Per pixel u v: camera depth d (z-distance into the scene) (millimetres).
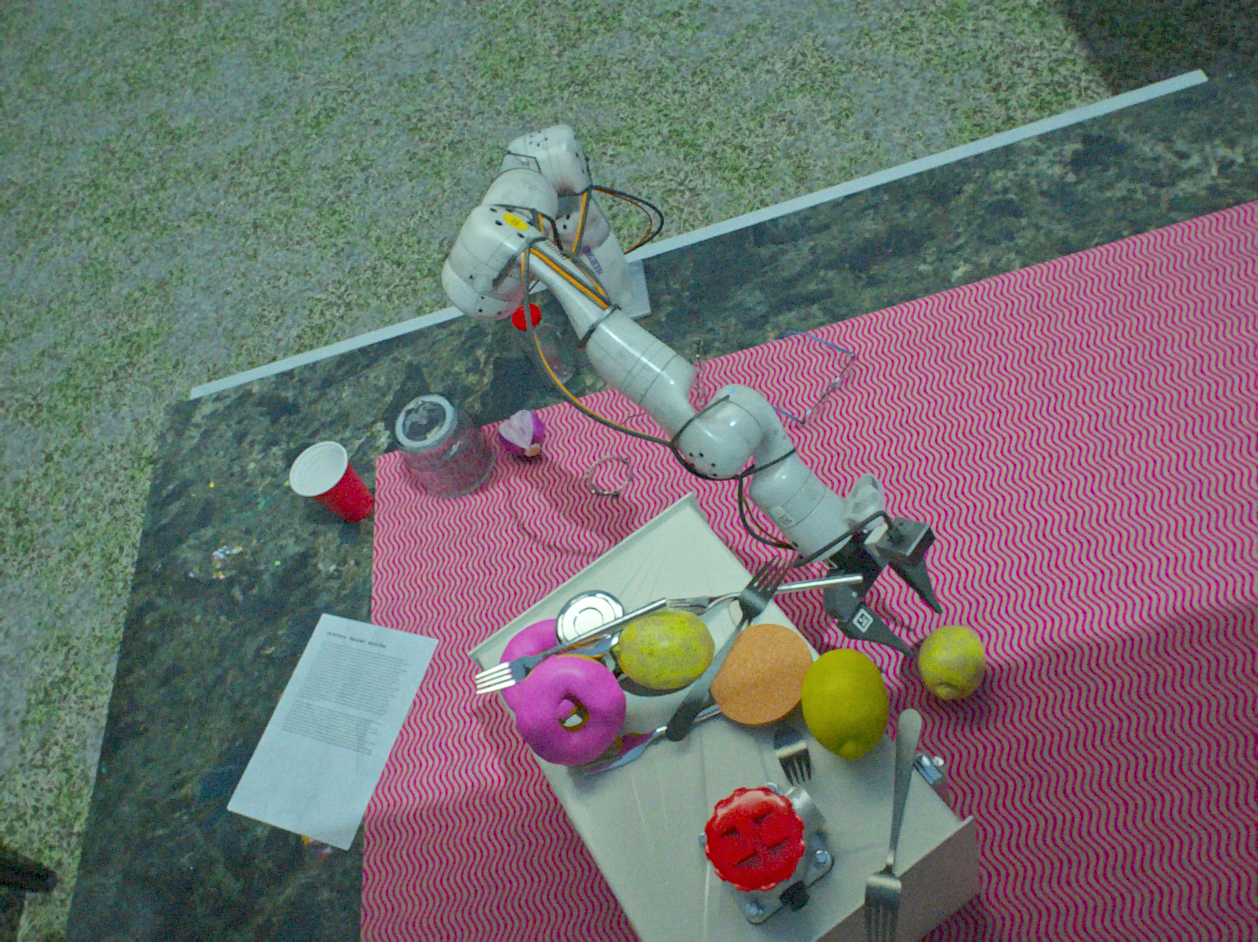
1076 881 1059
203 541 1687
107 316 3448
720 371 1553
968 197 1592
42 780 2497
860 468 1392
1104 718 1134
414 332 1805
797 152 2881
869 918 814
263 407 1818
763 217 1705
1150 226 1463
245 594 1599
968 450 1358
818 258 1617
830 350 1513
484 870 1250
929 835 839
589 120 3240
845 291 1565
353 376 1791
